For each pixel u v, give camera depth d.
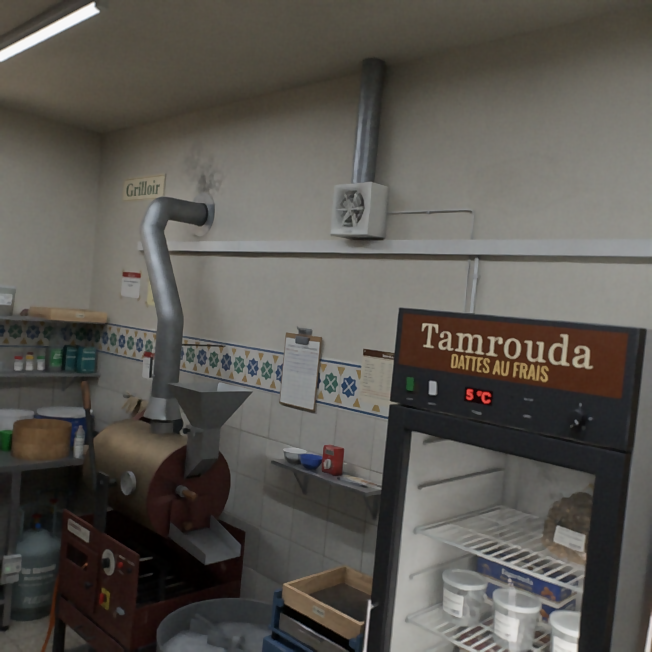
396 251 2.529
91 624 2.850
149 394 3.741
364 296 2.679
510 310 2.230
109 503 3.000
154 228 3.214
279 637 2.198
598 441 1.357
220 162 3.381
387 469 1.729
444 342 1.623
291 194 3.003
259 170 3.165
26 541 3.641
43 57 2.924
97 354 4.176
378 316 2.624
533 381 1.460
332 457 2.636
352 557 2.659
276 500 2.981
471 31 2.260
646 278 1.935
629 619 1.422
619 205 1.997
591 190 2.057
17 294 3.968
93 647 2.830
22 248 3.965
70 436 3.737
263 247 3.065
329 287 2.815
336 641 2.125
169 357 2.971
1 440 3.694
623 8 2.004
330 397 2.778
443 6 2.099
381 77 2.593
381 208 2.578
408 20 2.223
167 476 2.765
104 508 2.822
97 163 4.246
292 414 2.932
